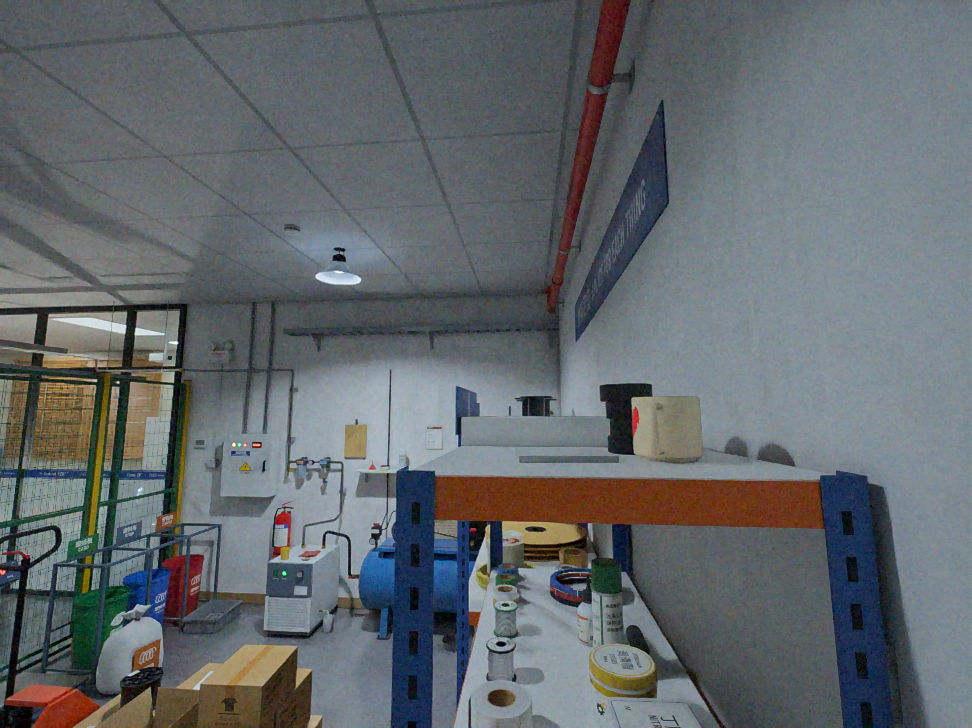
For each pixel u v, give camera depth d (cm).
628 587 124.1
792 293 51.2
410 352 452.8
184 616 389.3
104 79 158.8
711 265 73.6
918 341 34.8
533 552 191.7
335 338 462.9
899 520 36.8
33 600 445.7
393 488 437.3
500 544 141.4
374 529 400.1
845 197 42.5
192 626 378.3
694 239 80.9
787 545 52.9
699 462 52.9
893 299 37.1
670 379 95.8
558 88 163.4
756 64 58.5
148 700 220.8
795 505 39.1
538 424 78.3
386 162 211.4
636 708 62.8
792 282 51.2
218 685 206.6
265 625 371.7
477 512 41.8
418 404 445.2
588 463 51.9
